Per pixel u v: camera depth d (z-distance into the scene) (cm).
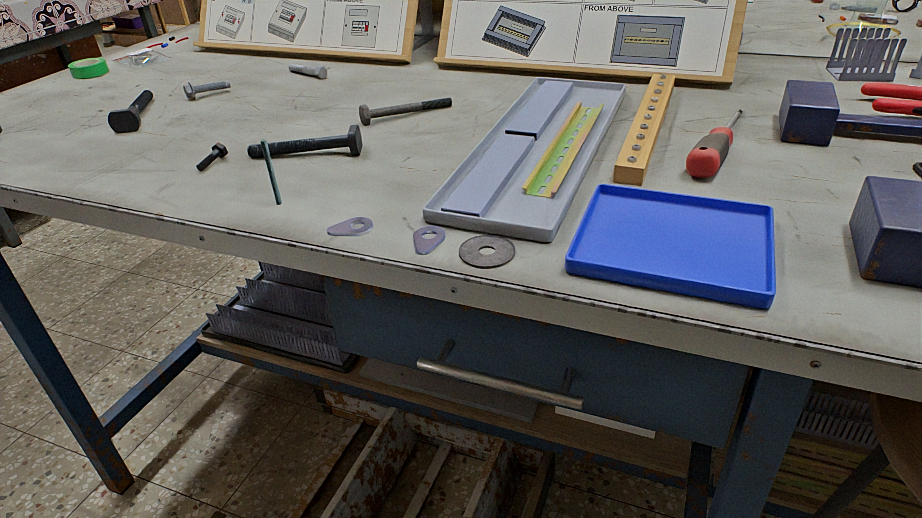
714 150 61.6
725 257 50.8
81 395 117.1
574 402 55.7
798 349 43.0
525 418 116.5
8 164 76.0
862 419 112.9
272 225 60.1
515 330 59.4
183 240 63.3
